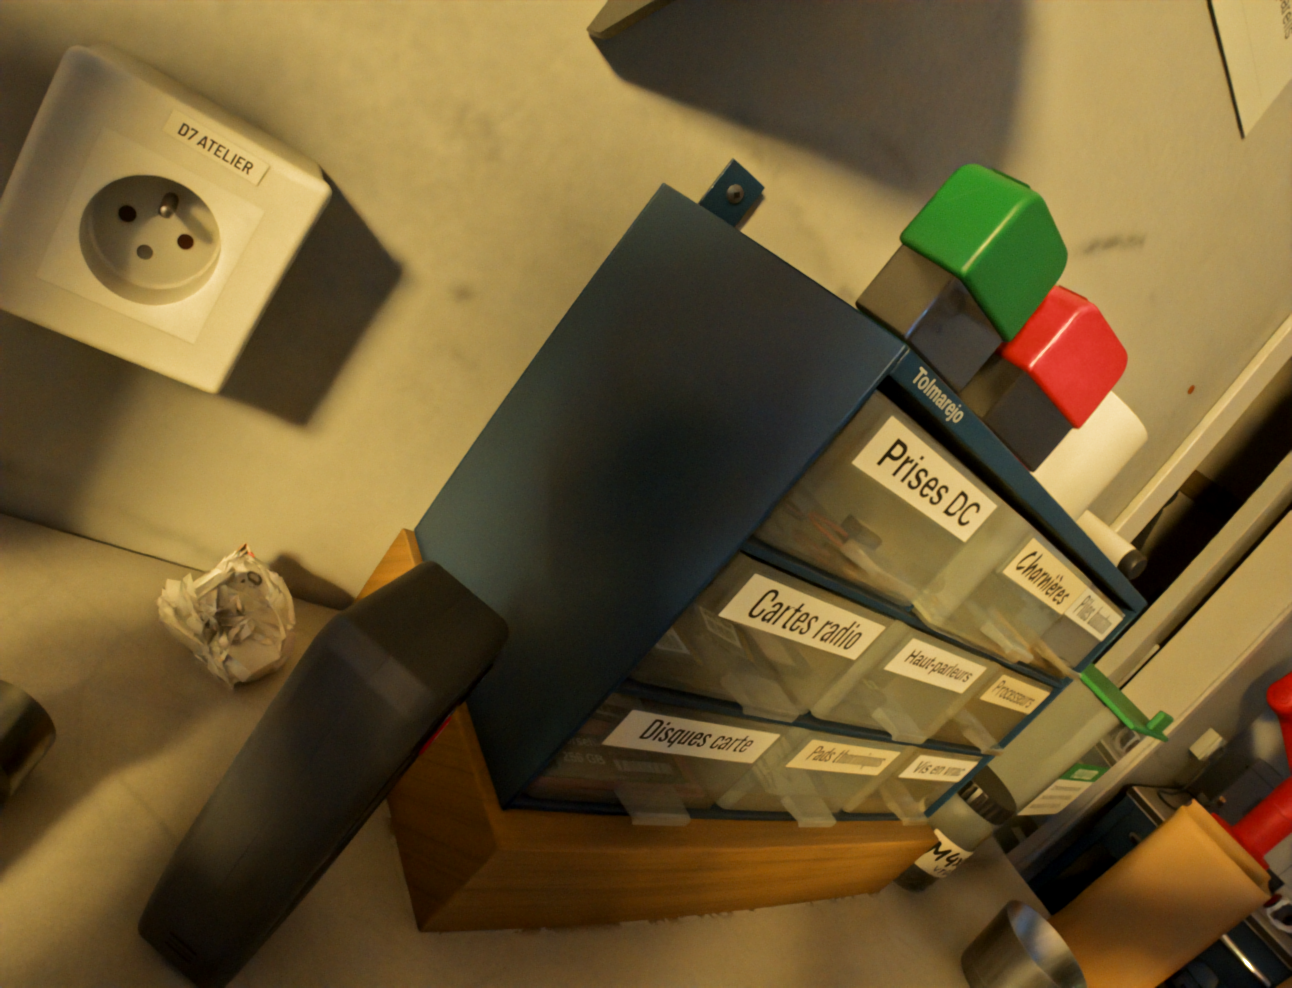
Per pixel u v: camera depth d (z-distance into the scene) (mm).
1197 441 640
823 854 355
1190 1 354
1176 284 500
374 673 148
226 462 293
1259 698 1850
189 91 207
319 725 150
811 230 346
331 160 246
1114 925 460
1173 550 2421
